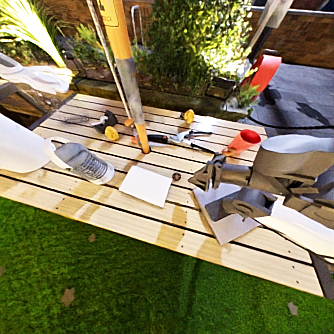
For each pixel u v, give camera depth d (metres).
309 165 0.117
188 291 0.769
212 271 0.824
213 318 0.711
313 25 2.527
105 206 0.353
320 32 2.585
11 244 0.869
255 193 0.232
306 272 0.284
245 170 0.189
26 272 0.785
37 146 0.384
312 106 2.015
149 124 0.557
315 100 2.127
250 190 0.243
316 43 2.738
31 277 0.780
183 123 0.568
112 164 0.432
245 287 0.784
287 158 0.121
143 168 0.426
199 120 0.585
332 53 2.816
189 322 0.699
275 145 0.134
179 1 0.520
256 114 1.838
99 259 0.840
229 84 0.723
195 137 0.520
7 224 0.941
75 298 0.737
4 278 0.769
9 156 0.325
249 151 0.486
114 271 0.810
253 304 0.747
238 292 0.774
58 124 0.537
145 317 0.698
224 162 0.225
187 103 0.824
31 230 0.924
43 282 0.769
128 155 0.455
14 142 0.323
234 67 0.804
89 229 0.934
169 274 0.811
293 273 0.282
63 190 0.373
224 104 0.828
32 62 1.143
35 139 0.383
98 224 0.325
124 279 0.790
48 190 0.372
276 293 0.777
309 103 2.061
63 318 0.689
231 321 0.707
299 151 0.113
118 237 0.910
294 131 1.649
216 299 0.754
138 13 3.014
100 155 0.451
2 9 0.772
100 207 0.349
